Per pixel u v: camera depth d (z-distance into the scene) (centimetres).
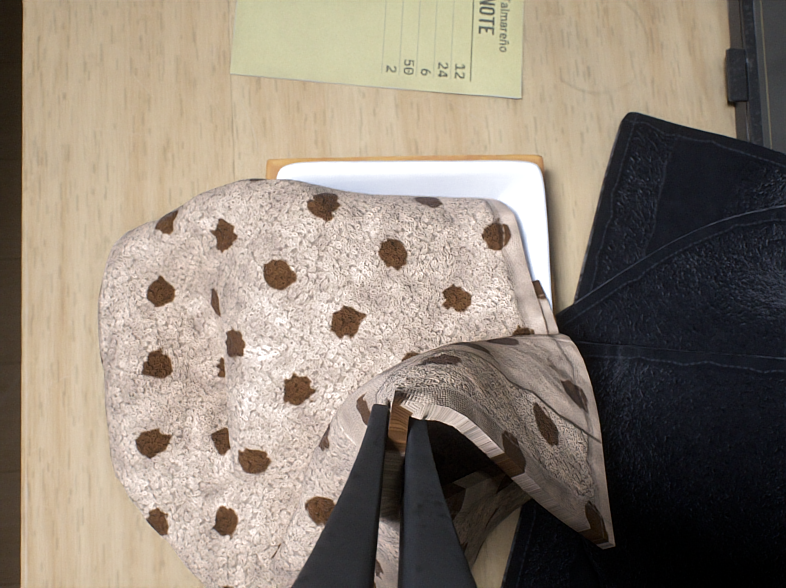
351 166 25.8
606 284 30.6
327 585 8.5
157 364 26.4
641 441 29.2
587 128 32.3
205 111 30.8
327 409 23.7
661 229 31.6
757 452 28.4
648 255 31.1
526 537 29.1
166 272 26.2
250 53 31.3
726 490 28.6
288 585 25.6
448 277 24.7
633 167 31.8
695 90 33.1
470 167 26.3
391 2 32.2
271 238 23.6
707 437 29.1
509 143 31.9
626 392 29.2
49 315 29.0
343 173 25.9
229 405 24.2
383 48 31.9
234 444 24.1
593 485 18.8
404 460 13.1
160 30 31.1
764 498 28.1
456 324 24.3
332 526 9.7
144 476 25.7
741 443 28.7
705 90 33.1
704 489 28.8
